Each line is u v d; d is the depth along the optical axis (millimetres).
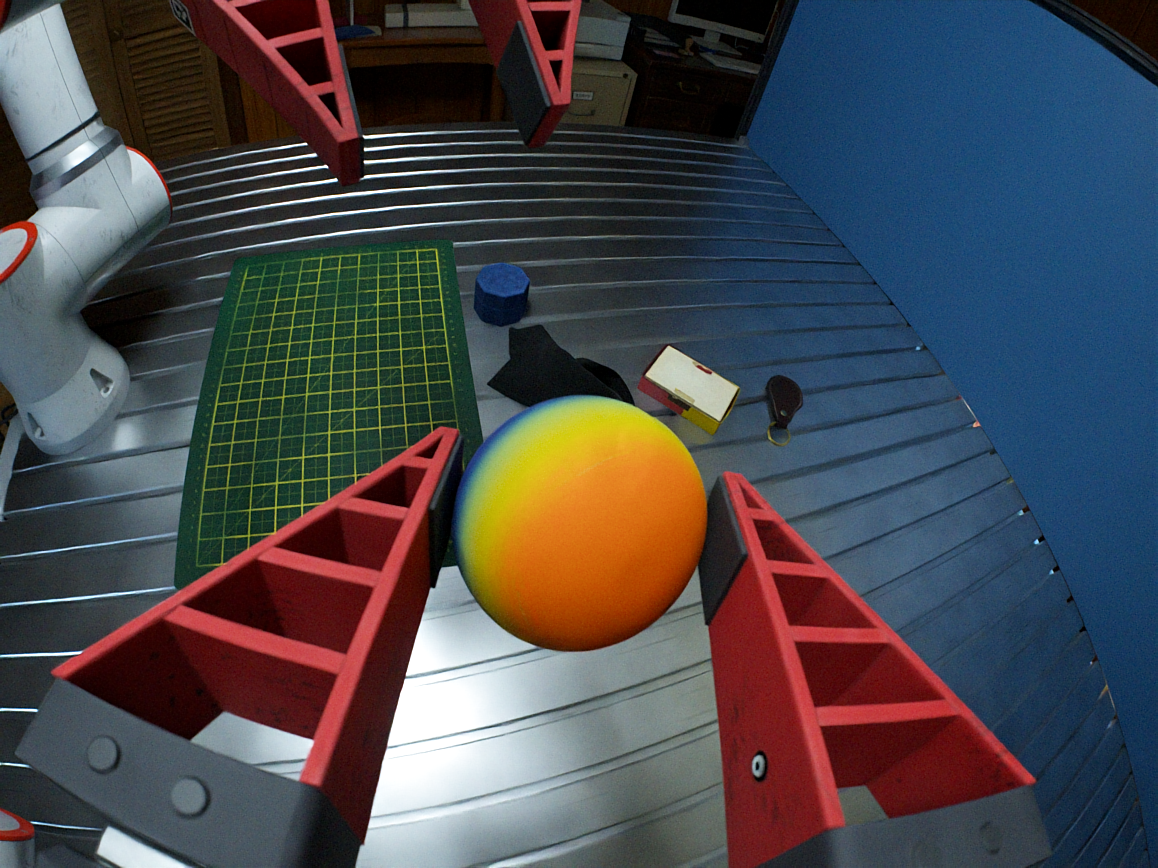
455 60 1597
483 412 537
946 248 686
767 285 758
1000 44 468
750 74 1829
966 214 634
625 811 349
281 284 590
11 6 75
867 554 518
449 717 371
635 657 423
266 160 758
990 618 493
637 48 1723
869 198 812
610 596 87
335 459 474
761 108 1010
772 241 848
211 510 420
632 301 675
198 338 527
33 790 234
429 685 382
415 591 82
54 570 348
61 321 356
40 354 340
